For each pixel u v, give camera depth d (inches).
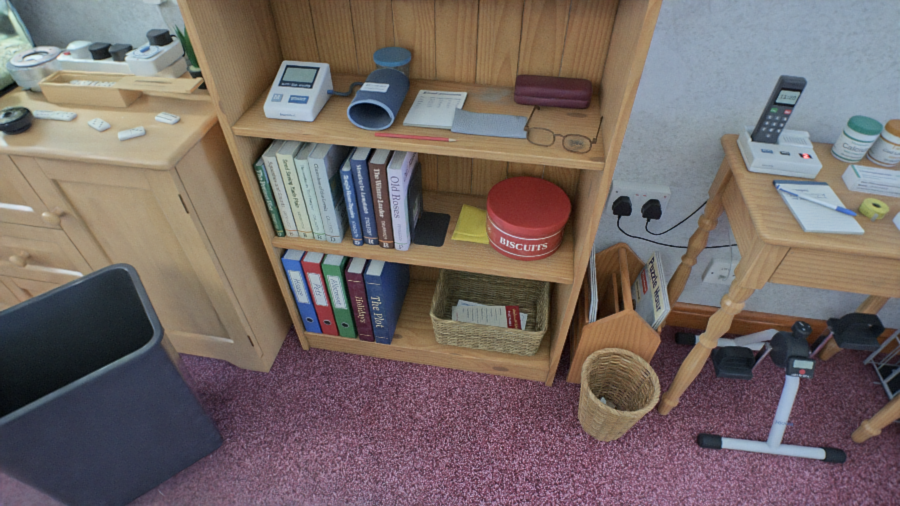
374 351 59.21
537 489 49.14
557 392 56.77
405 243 46.14
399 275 57.43
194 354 58.38
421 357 58.40
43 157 37.72
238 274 49.23
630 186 49.51
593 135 38.05
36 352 42.99
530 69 42.42
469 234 47.88
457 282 61.73
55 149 37.29
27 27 48.97
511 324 58.82
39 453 37.14
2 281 53.80
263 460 51.05
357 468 50.55
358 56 44.19
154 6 43.86
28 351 42.50
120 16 46.51
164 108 41.66
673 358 60.04
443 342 56.60
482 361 56.26
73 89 41.17
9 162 39.85
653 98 43.65
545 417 54.60
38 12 47.58
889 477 49.78
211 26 34.82
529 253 45.17
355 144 37.99
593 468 50.62
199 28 33.58
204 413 47.49
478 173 51.04
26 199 42.88
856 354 60.41
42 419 35.51
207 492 48.72
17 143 37.87
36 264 50.62
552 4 38.45
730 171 43.59
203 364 59.17
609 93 37.27
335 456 51.41
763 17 37.63
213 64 35.60
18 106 39.67
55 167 39.36
